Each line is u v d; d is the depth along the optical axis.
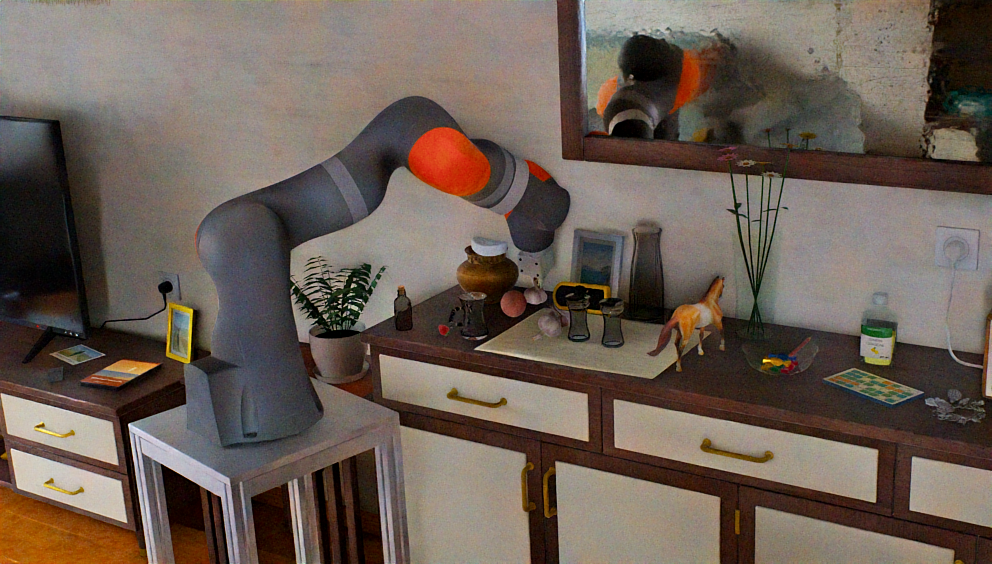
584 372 2.643
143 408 3.553
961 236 2.604
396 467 2.633
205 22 3.572
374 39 3.274
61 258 3.772
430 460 2.958
